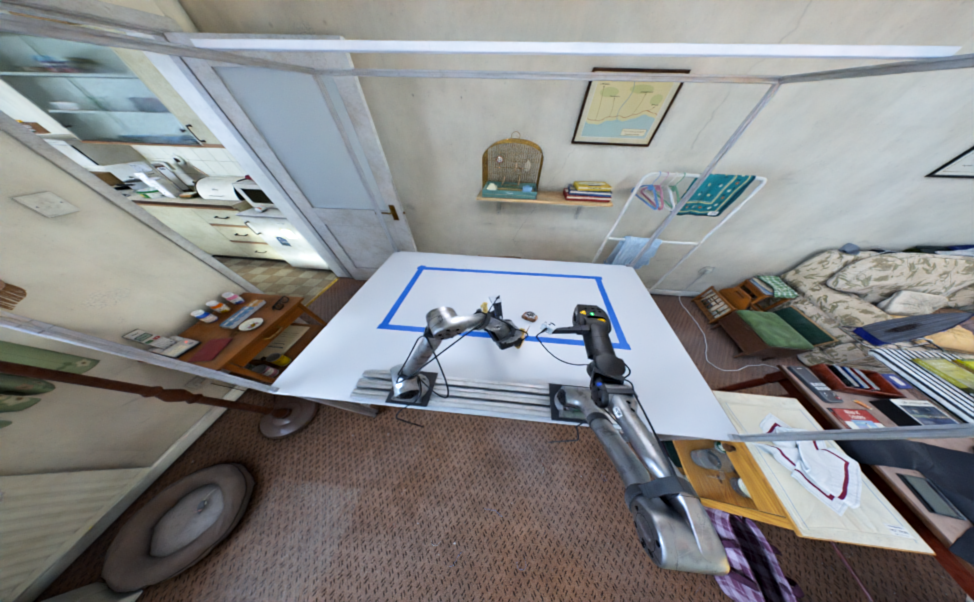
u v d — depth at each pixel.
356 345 0.899
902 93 1.040
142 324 1.056
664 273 2.154
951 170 1.255
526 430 1.368
